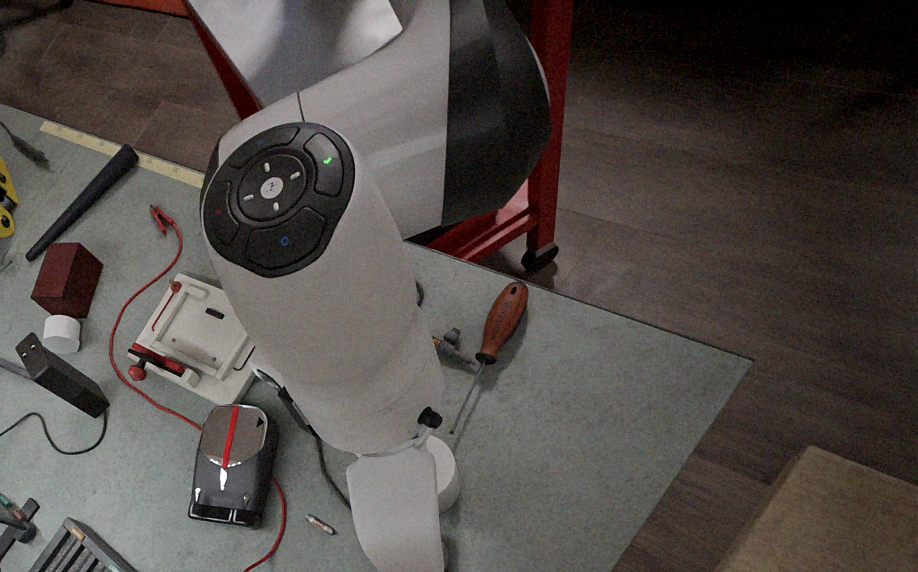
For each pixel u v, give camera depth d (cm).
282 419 62.6
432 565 40.8
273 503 60.5
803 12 126.7
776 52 126.7
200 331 68.1
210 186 28.4
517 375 54.2
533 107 29.7
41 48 240.2
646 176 130.7
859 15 122.2
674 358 49.4
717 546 107.9
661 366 49.7
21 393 79.5
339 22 80.5
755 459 109.1
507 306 53.6
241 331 65.8
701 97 130.5
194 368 67.1
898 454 101.3
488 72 28.7
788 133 121.6
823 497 33.8
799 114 121.7
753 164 122.7
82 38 230.6
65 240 84.2
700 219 123.9
